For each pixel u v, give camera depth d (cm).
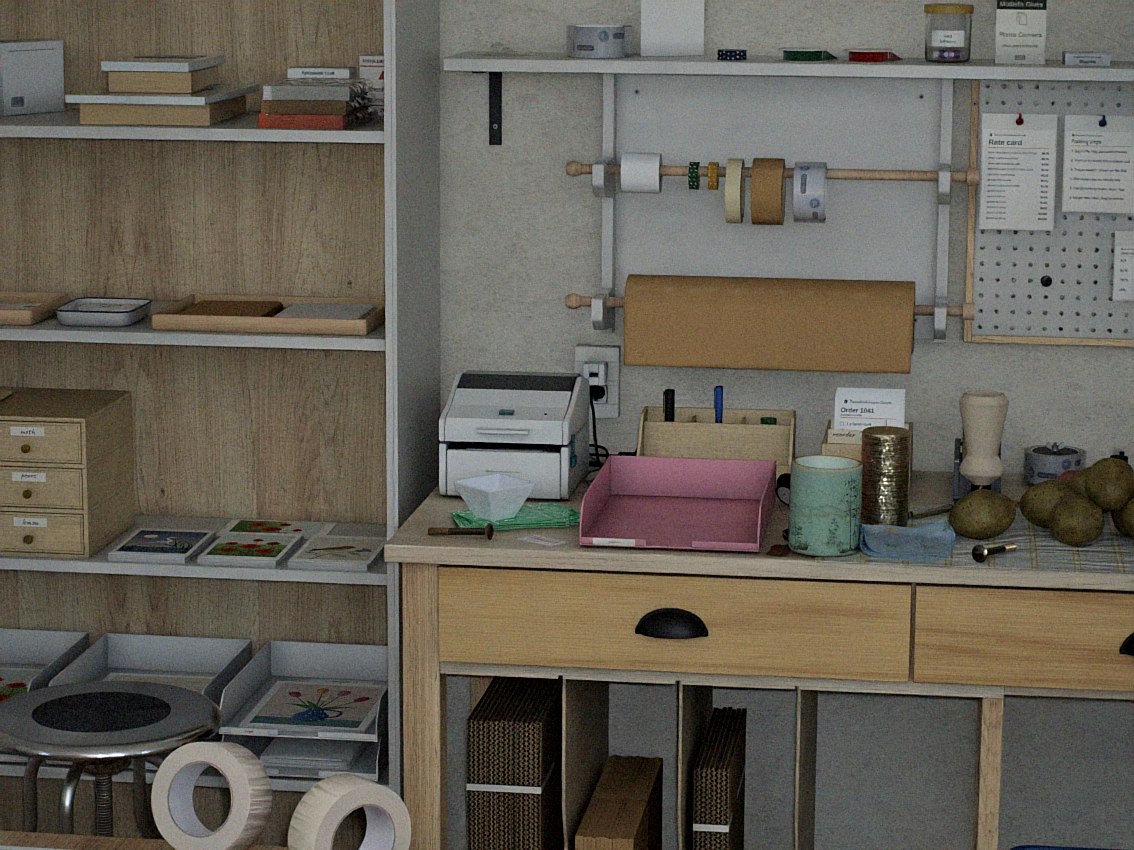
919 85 440.1
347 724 443.5
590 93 449.4
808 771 431.5
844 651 393.7
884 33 441.0
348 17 451.1
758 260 448.9
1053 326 443.5
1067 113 437.0
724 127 445.7
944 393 450.2
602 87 448.9
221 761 296.1
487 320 458.7
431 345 451.8
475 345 459.8
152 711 412.4
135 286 464.5
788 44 443.5
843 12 441.3
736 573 392.7
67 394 456.4
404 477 433.3
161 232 462.2
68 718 408.6
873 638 392.7
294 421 465.0
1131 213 438.4
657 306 437.9
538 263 455.8
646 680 400.8
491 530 401.9
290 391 464.1
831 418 442.2
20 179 464.0
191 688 462.6
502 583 399.0
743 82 444.0
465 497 411.1
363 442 463.9
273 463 466.8
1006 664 390.7
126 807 482.1
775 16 442.9
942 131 437.4
